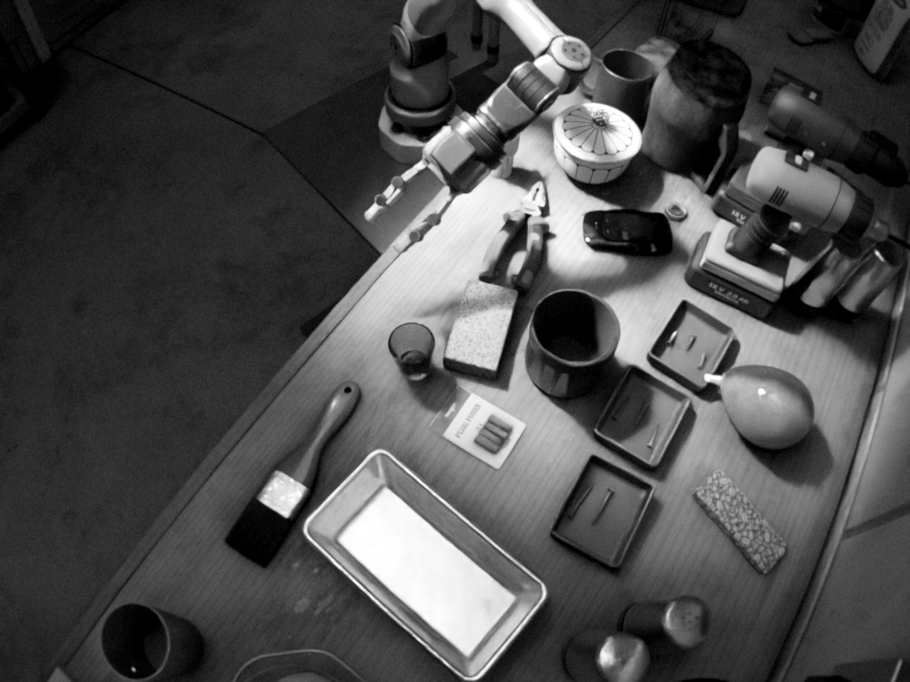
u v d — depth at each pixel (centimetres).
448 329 72.7
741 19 109.8
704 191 83.9
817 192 56.8
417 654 55.3
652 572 59.5
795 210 59.1
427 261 77.4
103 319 173.1
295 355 70.6
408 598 57.8
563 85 60.0
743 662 54.8
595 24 250.8
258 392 163.1
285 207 194.7
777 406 59.3
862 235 57.0
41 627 127.9
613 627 56.8
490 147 59.5
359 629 56.3
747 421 61.7
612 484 63.6
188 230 189.9
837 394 69.6
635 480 62.8
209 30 247.0
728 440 66.6
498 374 70.0
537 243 76.1
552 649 55.8
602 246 77.8
